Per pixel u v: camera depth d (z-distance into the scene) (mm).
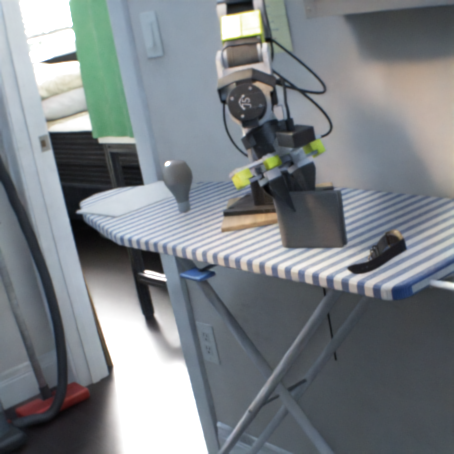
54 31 5812
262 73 1278
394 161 1632
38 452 2813
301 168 1335
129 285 4334
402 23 1486
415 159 1590
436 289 1671
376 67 1575
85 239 5385
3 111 2891
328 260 1293
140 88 2181
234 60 1317
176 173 1677
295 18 1684
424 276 1168
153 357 3412
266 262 1337
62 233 3099
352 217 1485
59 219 3081
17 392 3210
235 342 2293
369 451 2023
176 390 3092
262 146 1327
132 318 3875
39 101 2952
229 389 2406
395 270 1202
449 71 1450
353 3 1431
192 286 2356
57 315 2975
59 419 3027
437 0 1296
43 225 3043
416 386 1816
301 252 1352
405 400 1859
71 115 5382
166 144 2203
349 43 1602
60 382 3000
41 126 2970
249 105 1257
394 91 1565
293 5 1674
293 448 2269
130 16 2118
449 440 1796
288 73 1762
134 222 1735
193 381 2519
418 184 1607
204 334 2386
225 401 2448
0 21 2788
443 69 1459
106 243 5192
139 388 3161
